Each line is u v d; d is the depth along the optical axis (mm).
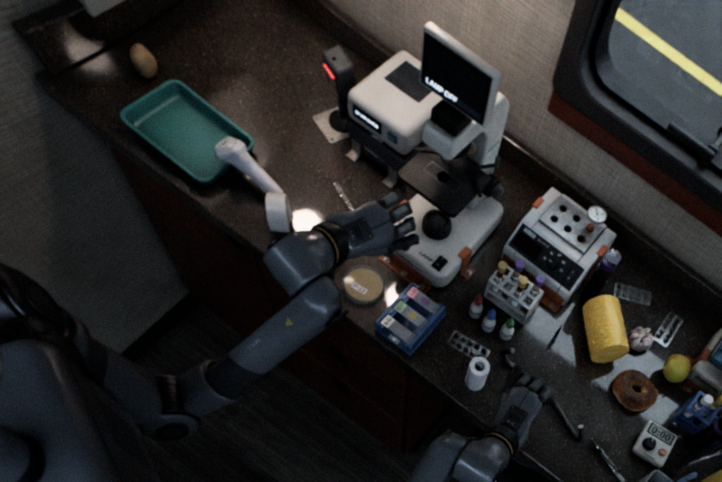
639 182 1248
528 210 1374
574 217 1287
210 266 1612
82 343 718
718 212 1183
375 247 899
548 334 1292
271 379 2084
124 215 1580
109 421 666
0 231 1350
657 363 1321
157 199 1452
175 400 906
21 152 1293
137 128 1250
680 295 1384
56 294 1559
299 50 1388
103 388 780
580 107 1181
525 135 1332
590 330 1254
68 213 1442
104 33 1275
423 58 914
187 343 2066
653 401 1269
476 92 906
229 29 1366
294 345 861
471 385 1199
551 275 1269
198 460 1962
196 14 1359
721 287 1333
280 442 2027
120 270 1694
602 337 1226
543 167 1349
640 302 1357
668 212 1263
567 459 1217
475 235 1267
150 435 917
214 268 1604
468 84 903
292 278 799
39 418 567
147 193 1463
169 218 1509
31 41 1205
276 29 1392
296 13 1416
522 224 1261
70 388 596
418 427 1855
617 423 1261
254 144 1265
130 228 1626
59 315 686
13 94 1239
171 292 1950
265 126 1312
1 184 1300
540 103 1241
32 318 639
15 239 1383
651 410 1285
